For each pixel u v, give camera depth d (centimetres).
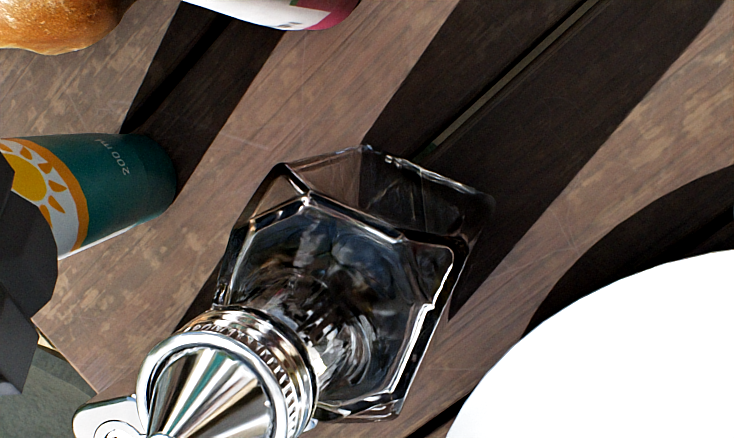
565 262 23.0
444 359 25.1
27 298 7.1
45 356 39.4
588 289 23.1
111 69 25.0
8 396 46.4
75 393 40.4
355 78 22.9
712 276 20.3
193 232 26.1
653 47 20.6
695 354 22.0
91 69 25.2
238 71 23.8
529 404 23.2
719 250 21.7
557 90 21.5
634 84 21.0
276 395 10.9
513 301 23.9
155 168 24.1
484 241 23.5
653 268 20.4
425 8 21.8
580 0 20.8
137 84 24.9
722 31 20.0
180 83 24.5
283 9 16.9
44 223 7.3
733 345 21.5
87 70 25.2
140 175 23.0
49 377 39.7
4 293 6.5
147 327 27.8
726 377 22.2
